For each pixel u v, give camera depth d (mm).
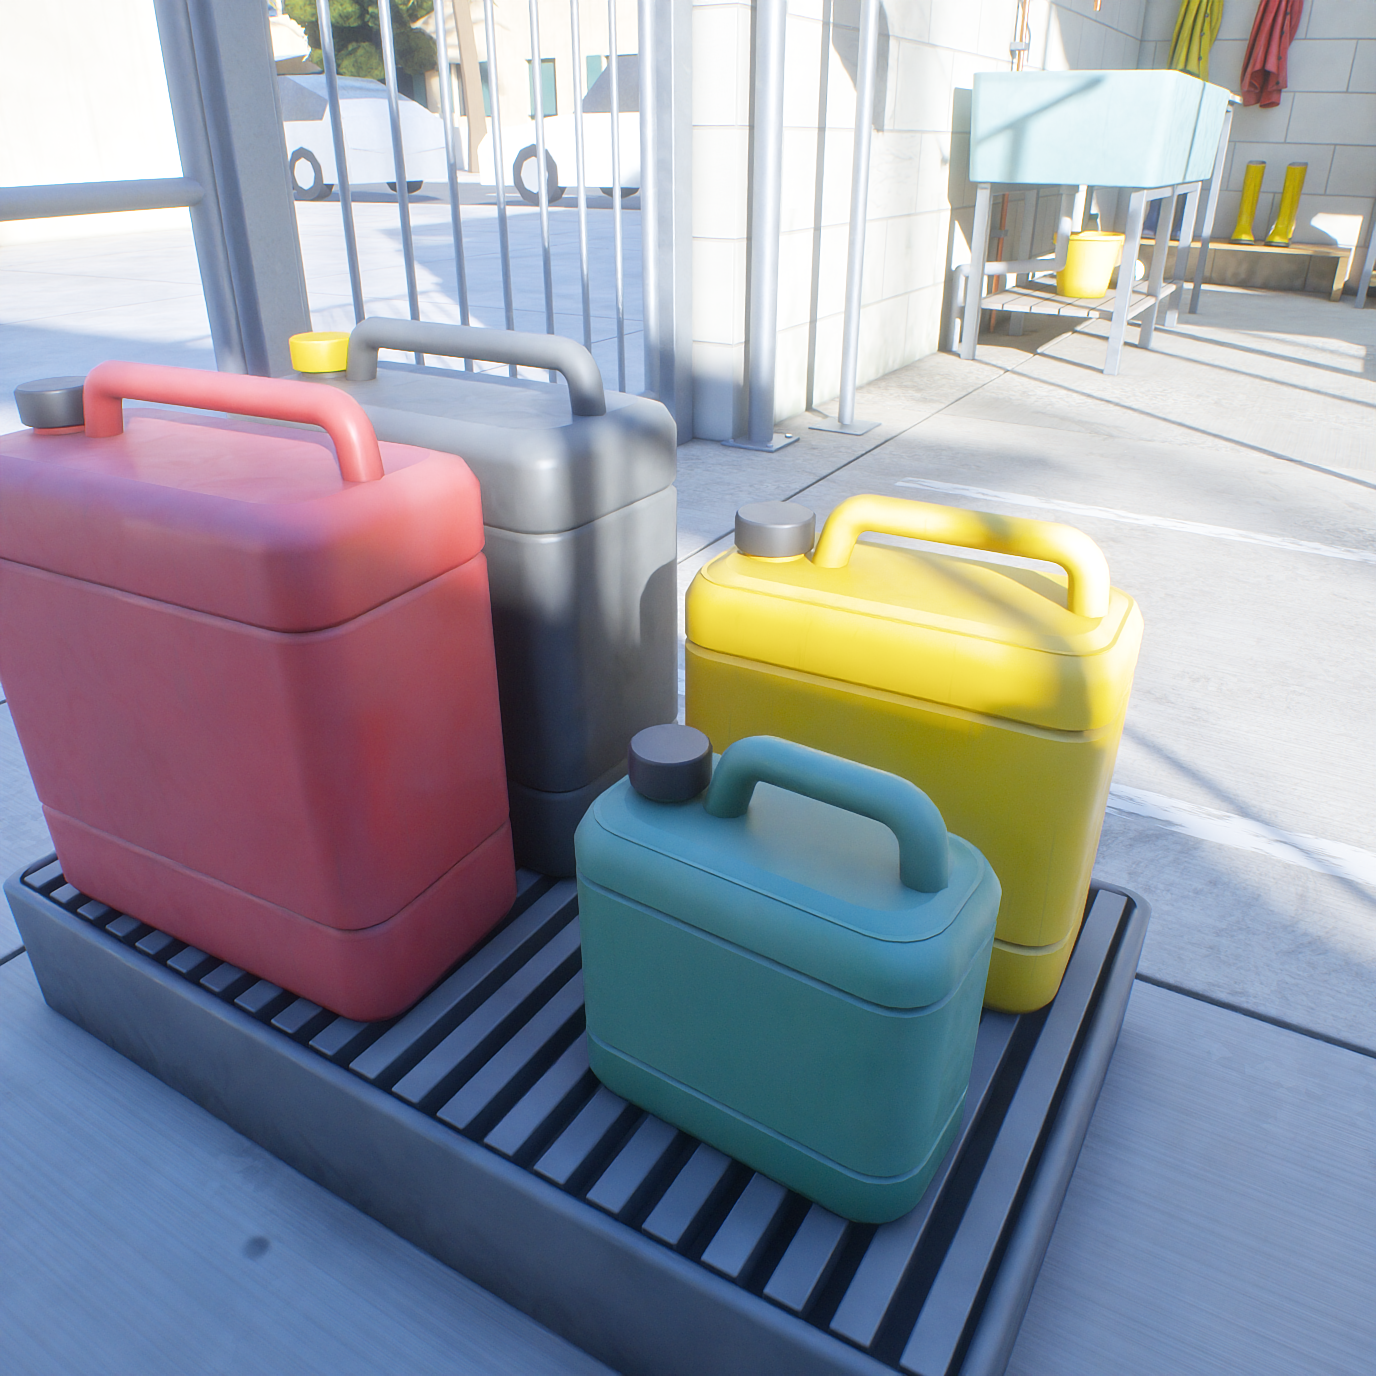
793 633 666
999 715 621
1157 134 2948
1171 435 2637
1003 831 651
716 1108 594
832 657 660
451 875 724
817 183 2603
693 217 2361
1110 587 684
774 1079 557
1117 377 3275
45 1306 662
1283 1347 639
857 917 501
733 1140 597
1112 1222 719
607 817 577
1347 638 1566
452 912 731
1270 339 3953
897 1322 648
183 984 741
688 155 2278
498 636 763
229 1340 645
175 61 1311
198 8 1317
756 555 707
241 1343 644
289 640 575
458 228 1805
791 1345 523
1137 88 2916
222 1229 714
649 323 2363
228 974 750
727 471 2336
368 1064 678
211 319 1458
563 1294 622
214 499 577
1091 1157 766
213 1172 754
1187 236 4021
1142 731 1320
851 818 570
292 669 580
